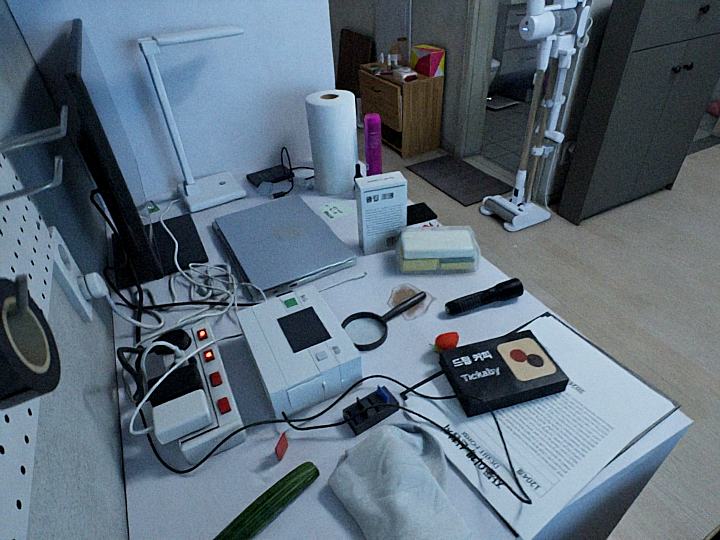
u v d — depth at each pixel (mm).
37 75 900
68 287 584
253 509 489
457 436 572
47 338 239
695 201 2417
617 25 1782
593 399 605
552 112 2107
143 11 954
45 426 399
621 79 1837
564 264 2042
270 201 1114
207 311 798
